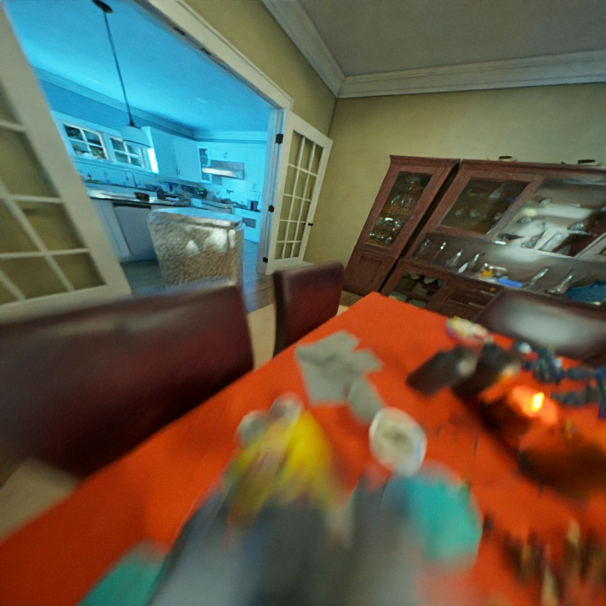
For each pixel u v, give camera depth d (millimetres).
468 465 350
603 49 1260
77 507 231
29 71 792
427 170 1792
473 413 456
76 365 264
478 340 687
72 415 277
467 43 1392
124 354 304
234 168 4472
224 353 471
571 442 307
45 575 190
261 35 1347
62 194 1021
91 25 1909
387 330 741
